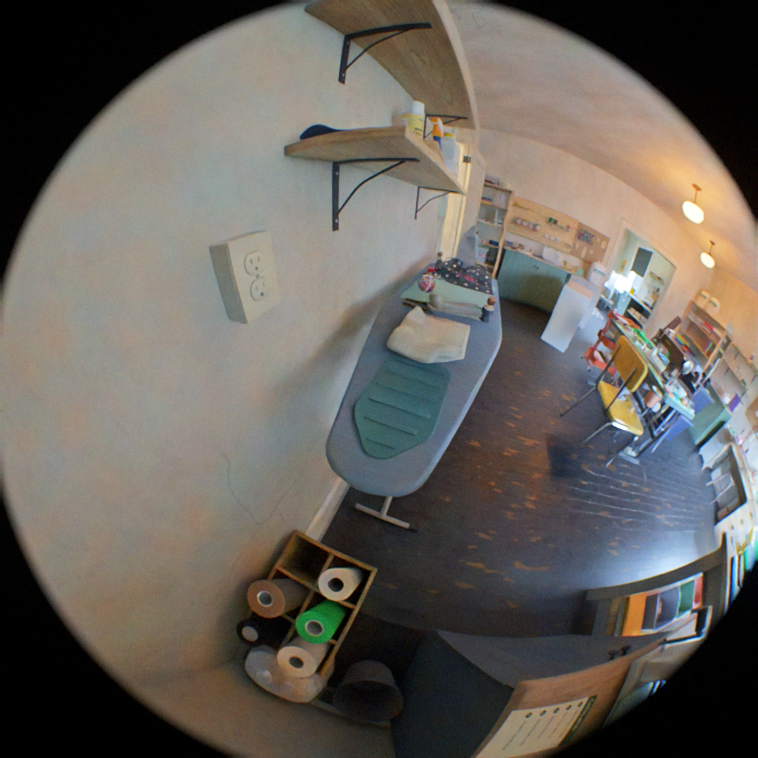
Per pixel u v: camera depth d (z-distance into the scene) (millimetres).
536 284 2831
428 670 356
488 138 1765
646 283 2931
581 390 1812
